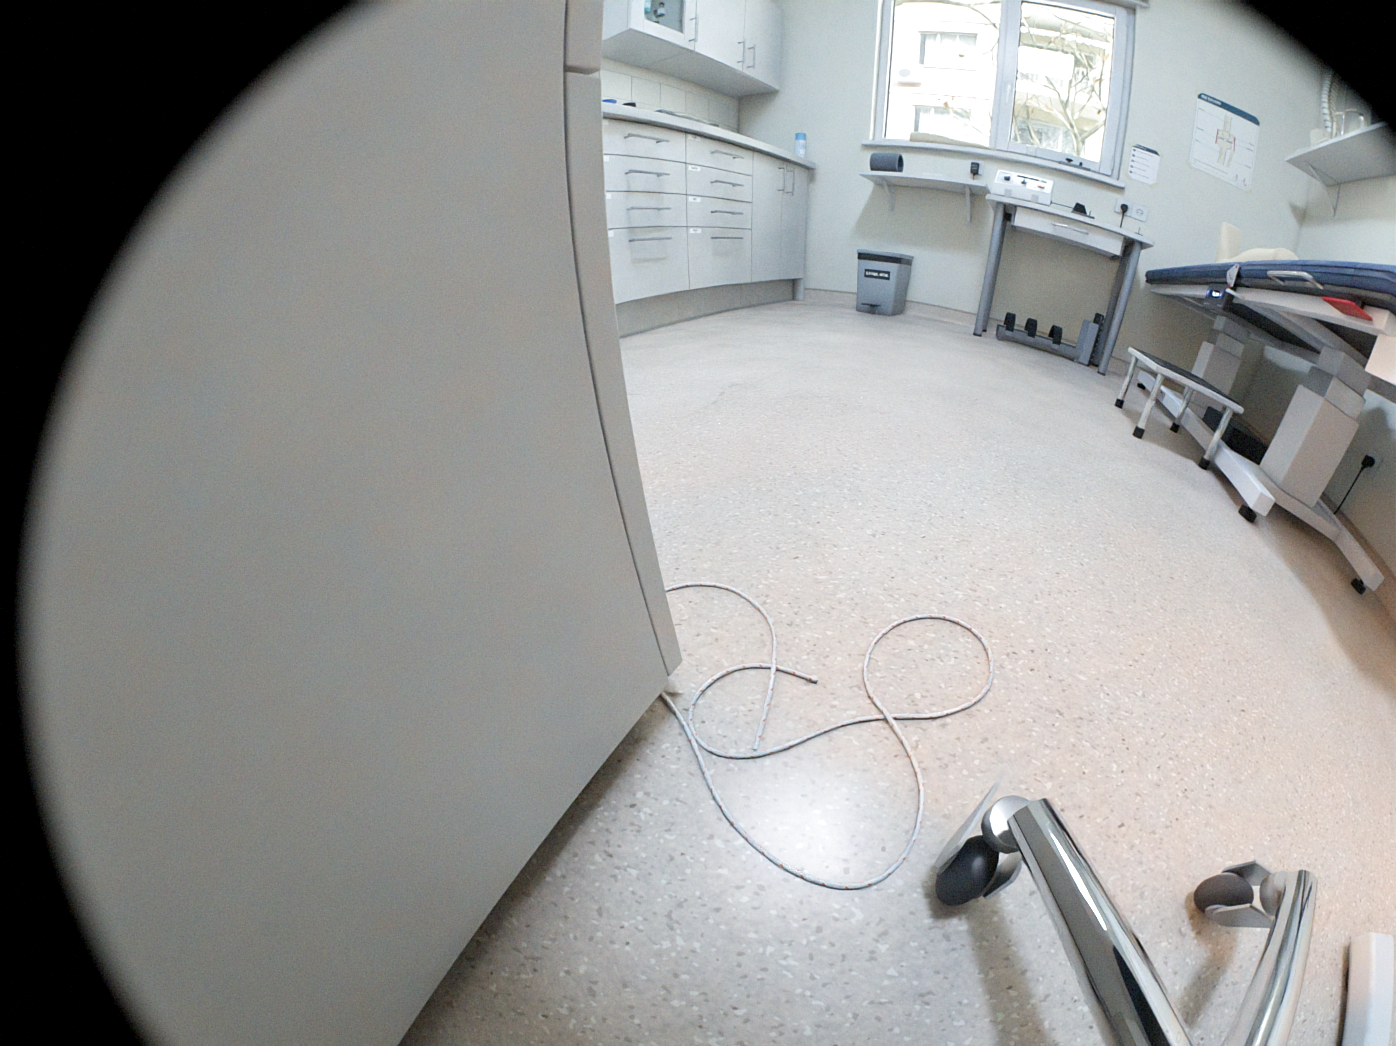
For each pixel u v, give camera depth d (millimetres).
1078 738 315
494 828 180
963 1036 174
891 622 397
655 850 252
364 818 108
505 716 172
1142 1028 90
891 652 373
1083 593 441
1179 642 395
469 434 113
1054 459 700
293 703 78
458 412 105
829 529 492
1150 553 514
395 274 63
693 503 522
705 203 1227
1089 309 1598
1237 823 247
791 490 549
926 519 518
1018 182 1120
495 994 170
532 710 188
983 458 662
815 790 288
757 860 253
